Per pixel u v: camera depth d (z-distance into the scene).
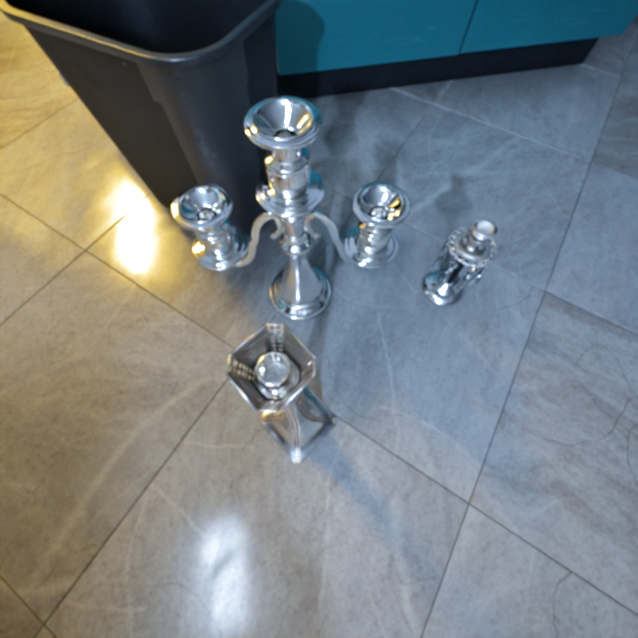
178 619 0.444
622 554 0.479
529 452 0.538
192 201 0.448
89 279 0.677
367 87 0.957
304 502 0.505
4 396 0.572
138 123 0.501
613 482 0.520
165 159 0.557
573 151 0.857
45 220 0.745
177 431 0.549
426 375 0.593
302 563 0.471
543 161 0.840
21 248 0.710
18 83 0.971
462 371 0.597
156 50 0.624
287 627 0.441
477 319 0.643
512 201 0.779
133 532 0.486
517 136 0.882
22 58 1.029
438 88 0.974
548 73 1.012
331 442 0.543
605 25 0.880
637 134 0.889
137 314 0.643
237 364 0.242
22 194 0.779
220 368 0.596
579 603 0.454
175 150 0.519
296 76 0.889
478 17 0.797
